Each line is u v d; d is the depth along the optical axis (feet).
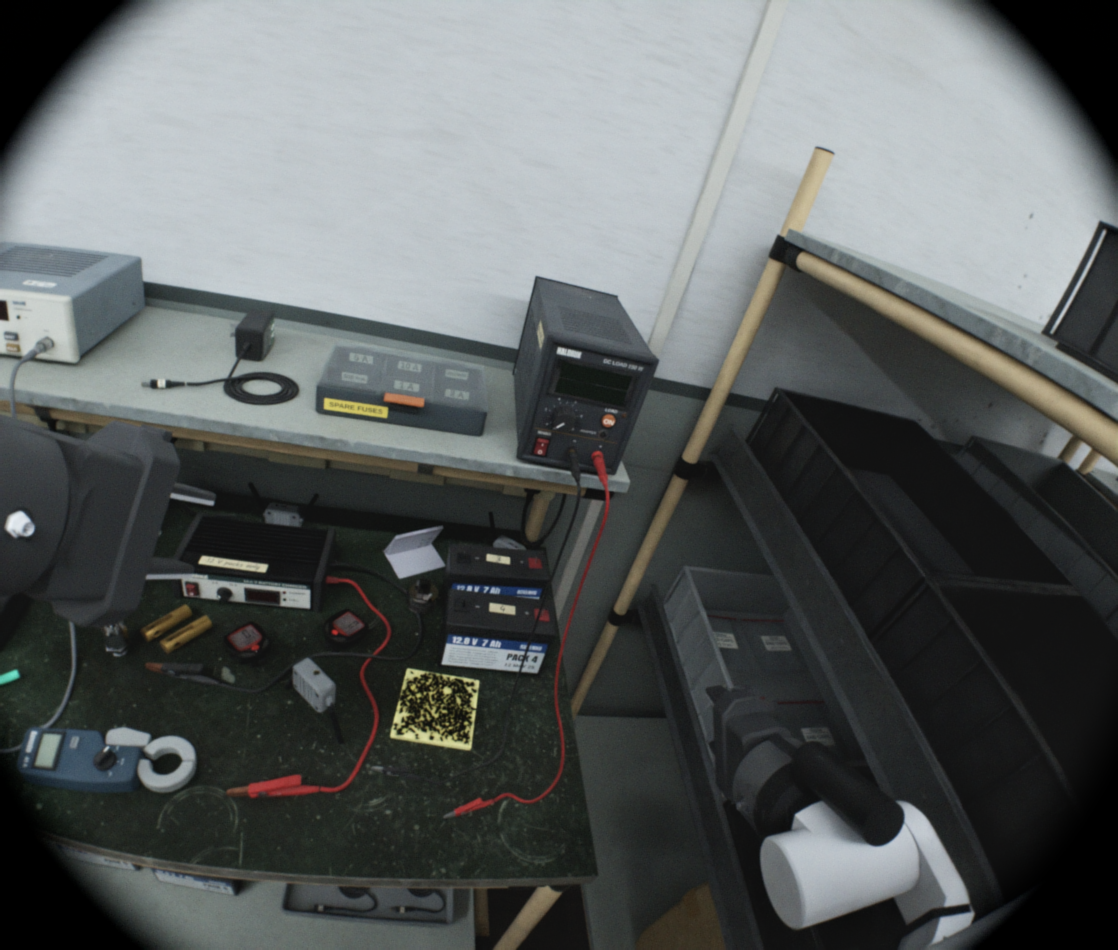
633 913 3.399
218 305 2.569
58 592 0.827
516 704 2.463
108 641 2.027
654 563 3.905
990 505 2.515
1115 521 2.992
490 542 3.336
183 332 2.327
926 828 1.179
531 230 2.571
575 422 1.988
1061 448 3.807
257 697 2.154
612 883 3.540
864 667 1.953
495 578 2.680
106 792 1.656
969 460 3.215
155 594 2.401
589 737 4.475
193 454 2.994
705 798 2.748
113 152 2.120
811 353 3.114
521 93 2.244
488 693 2.473
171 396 1.907
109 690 1.971
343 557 2.927
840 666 2.068
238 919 2.736
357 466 2.800
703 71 2.264
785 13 2.151
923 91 2.369
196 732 1.958
